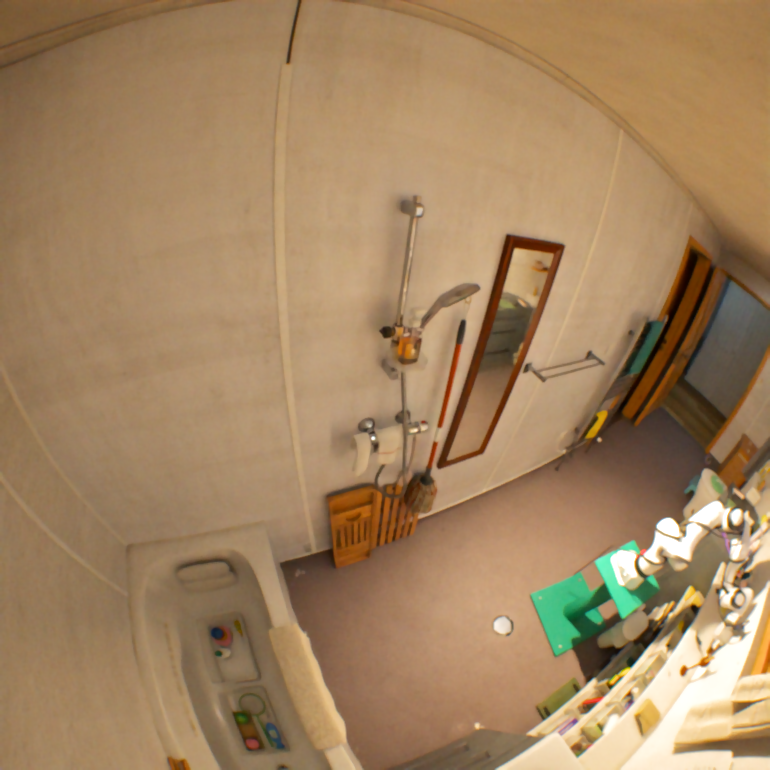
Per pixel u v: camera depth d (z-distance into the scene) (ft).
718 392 11.679
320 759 2.258
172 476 3.004
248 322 2.430
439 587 5.358
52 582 1.361
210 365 2.495
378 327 3.020
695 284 6.782
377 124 1.853
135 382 2.230
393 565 5.649
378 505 4.989
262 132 1.600
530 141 2.325
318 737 1.978
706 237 5.175
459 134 2.101
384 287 2.775
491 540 6.240
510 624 4.769
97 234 1.441
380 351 3.212
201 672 3.003
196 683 2.750
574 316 4.322
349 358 3.103
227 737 2.204
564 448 7.312
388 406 3.773
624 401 11.095
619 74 1.237
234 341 2.472
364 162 2.015
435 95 1.818
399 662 4.161
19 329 1.343
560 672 3.851
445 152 2.173
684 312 7.407
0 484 1.079
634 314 5.279
